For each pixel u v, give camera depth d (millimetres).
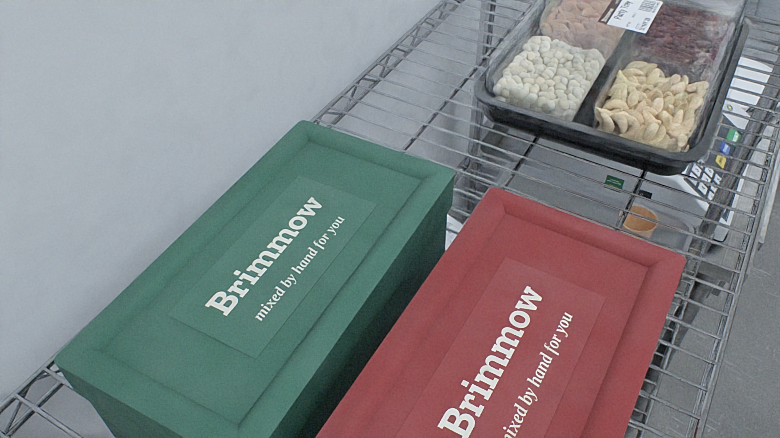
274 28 654
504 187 637
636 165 645
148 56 525
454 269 432
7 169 452
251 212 477
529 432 355
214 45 587
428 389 374
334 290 426
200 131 612
